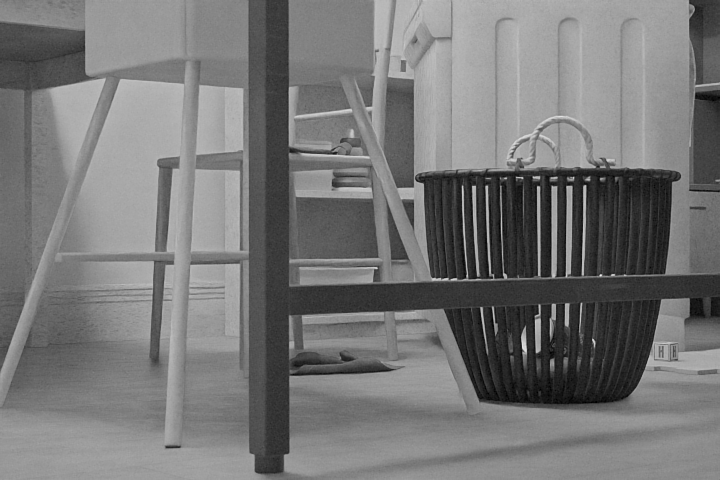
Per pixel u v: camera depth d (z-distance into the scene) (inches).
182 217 75.27
